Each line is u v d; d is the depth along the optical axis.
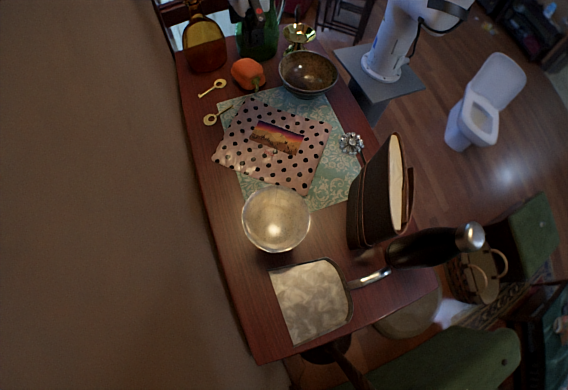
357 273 0.524
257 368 0.510
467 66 1.923
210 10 0.785
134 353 0.137
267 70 0.677
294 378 1.159
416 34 0.510
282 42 0.716
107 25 0.223
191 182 0.557
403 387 0.830
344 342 1.197
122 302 0.153
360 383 0.595
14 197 0.078
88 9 0.170
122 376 0.112
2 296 0.055
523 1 1.700
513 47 2.222
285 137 0.608
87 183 0.154
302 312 0.496
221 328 0.382
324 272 0.522
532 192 1.547
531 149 1.684
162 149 0.391
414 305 1.225
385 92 0.650
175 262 0.297
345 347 1.191
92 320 0.112
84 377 0.082
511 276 1.107
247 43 0.378
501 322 1.234
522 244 1.020
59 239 0.108
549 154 1.695
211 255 0.522
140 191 0.257
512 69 1.061
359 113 0.643
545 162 1.658
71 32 0.142
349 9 1.870
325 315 0.495
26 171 0.090
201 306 0.331
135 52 0.333
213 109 0.631
